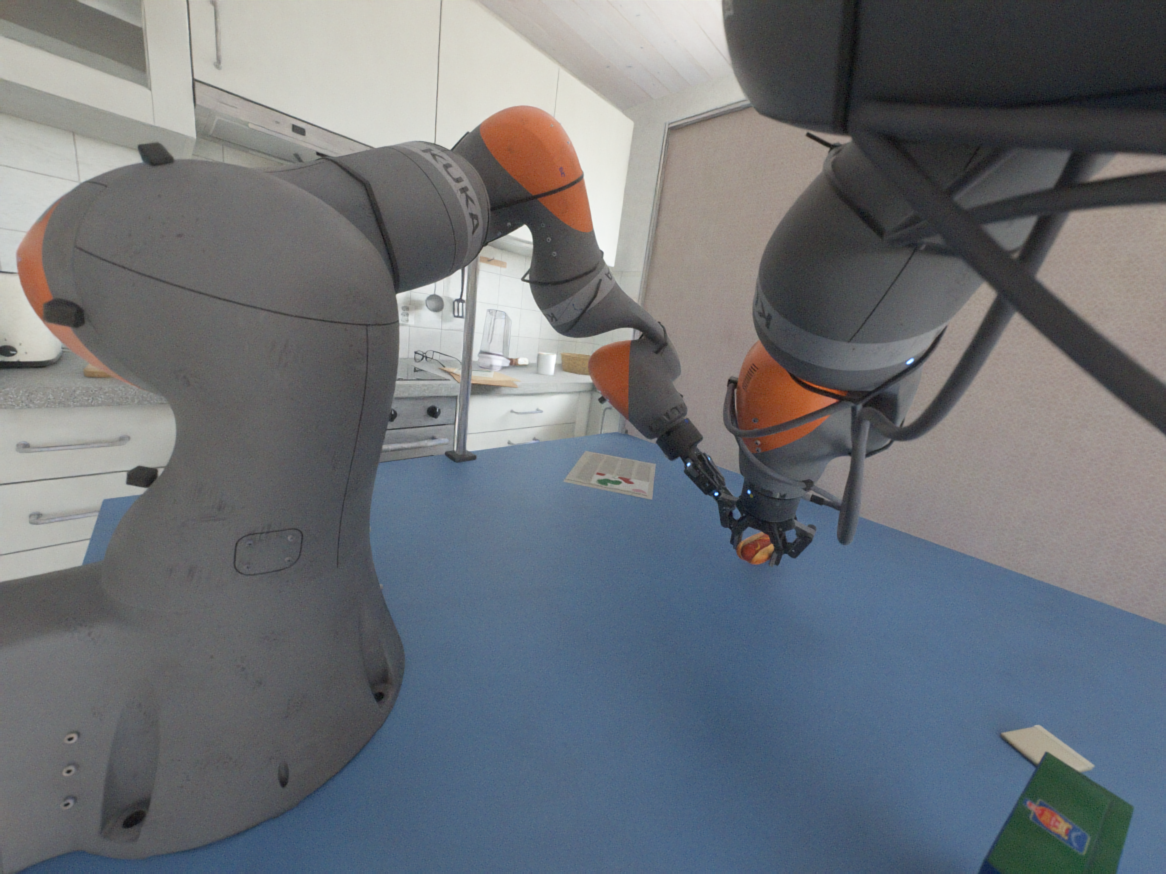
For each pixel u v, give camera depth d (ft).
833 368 1.001
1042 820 0.759
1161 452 2.265
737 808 1.098
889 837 1.077
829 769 1.235
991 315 0.508
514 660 1.480
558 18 5.625
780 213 3.609
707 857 0.985
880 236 0.735
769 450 1.543
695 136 4.144
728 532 2.721
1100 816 0.779
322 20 3.596
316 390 0.829
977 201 0.679
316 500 0.935
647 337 2.477
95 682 0.852
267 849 0.898
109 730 0.863
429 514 2.443
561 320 2.169
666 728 1.297
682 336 4.390
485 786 1.073
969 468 2.830
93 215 0.716
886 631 1.915
